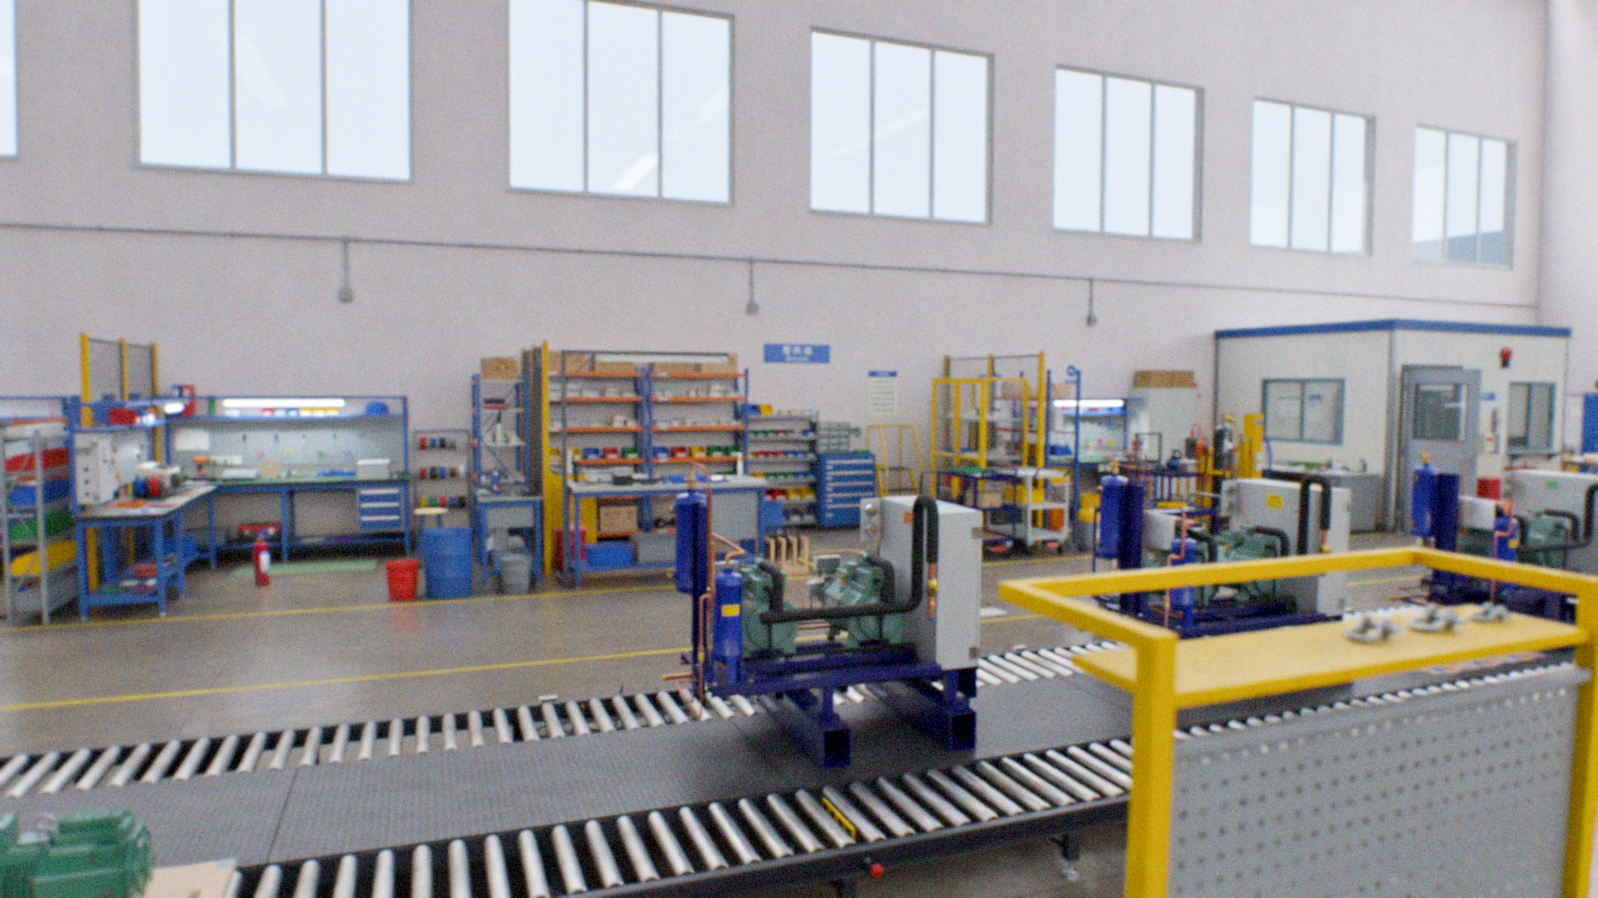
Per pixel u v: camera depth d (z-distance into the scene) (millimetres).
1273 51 14747
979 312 13146
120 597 7253
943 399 13029
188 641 6633
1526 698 1646
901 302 12716
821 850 3203
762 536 9085
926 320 12864
